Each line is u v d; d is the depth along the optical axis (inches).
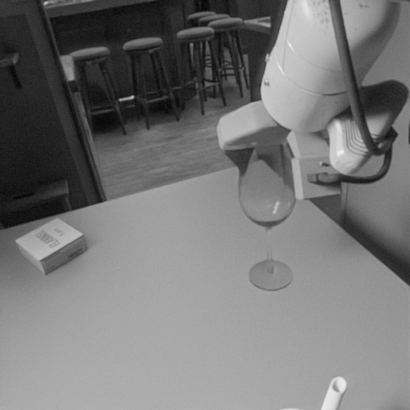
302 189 12.65
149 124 132.50
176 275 25.33
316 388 17.71
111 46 133.09
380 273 23.26
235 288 23.68
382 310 20.95
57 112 63.12
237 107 141.69
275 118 12.66
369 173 33.53
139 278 25.52
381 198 32.89
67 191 63.84
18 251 29.84
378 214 33.86
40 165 66.30
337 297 22.10
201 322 21.77
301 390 17.71
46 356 21.09
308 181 12.55
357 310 21.15
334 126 12.04
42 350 21.47
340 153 11.62
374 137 11.67
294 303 22.11
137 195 35.02
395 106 12.00
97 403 18.40
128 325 22.23
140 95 137.39
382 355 18.70
